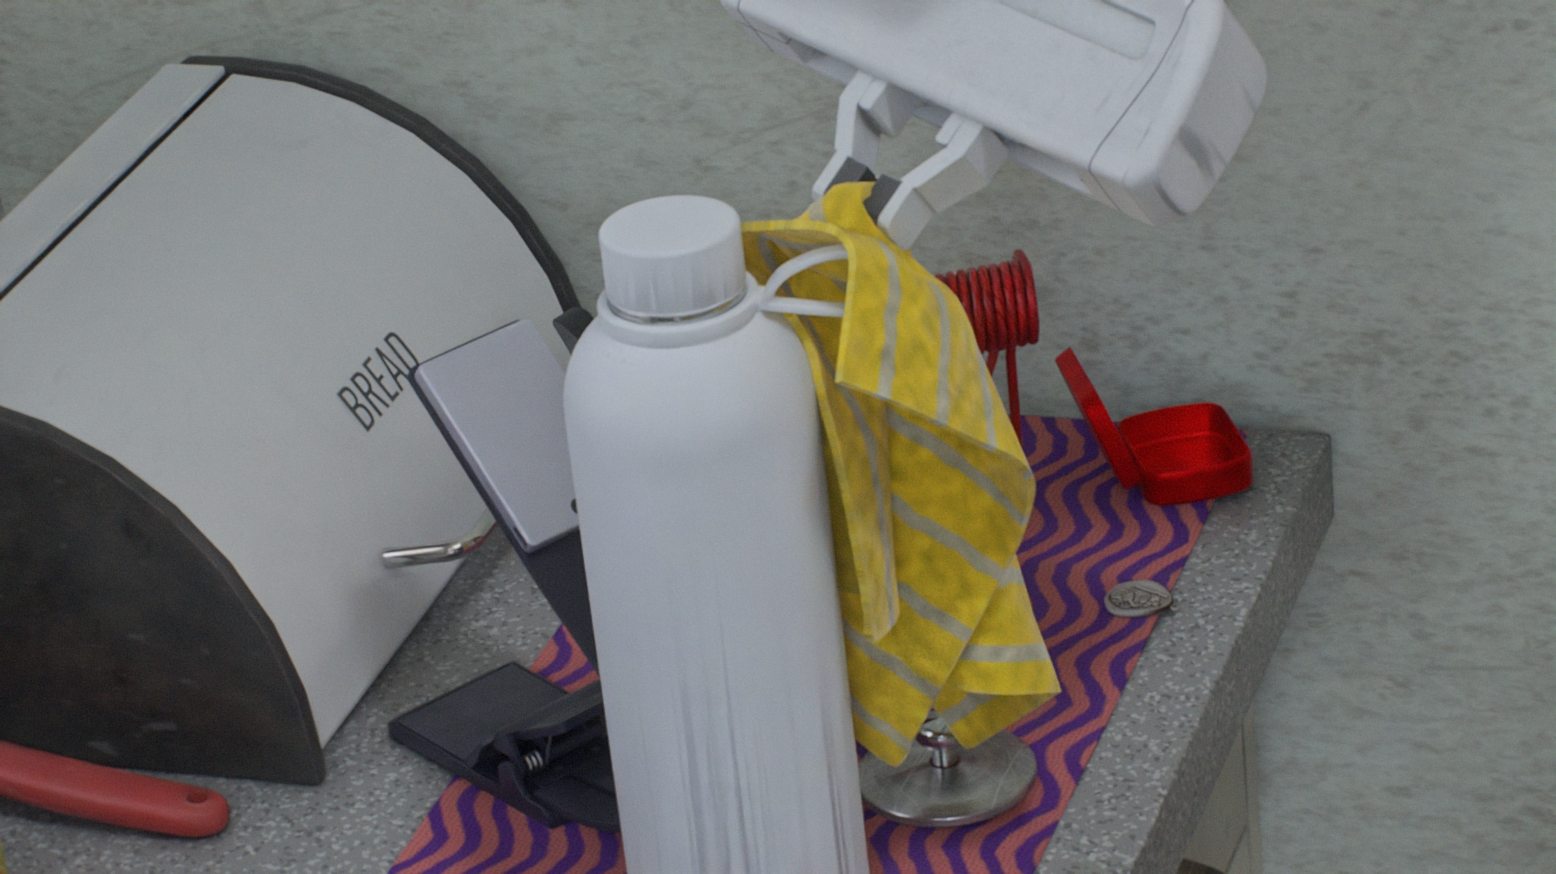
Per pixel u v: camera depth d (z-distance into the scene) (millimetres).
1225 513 1883
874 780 1711
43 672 1778
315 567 1782
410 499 1854
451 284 1931
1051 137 1509
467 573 1901
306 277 1872
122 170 1910
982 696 1672
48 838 1750
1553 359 1908
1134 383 1976
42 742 1795
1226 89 1504
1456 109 1869
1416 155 1884
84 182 1898
